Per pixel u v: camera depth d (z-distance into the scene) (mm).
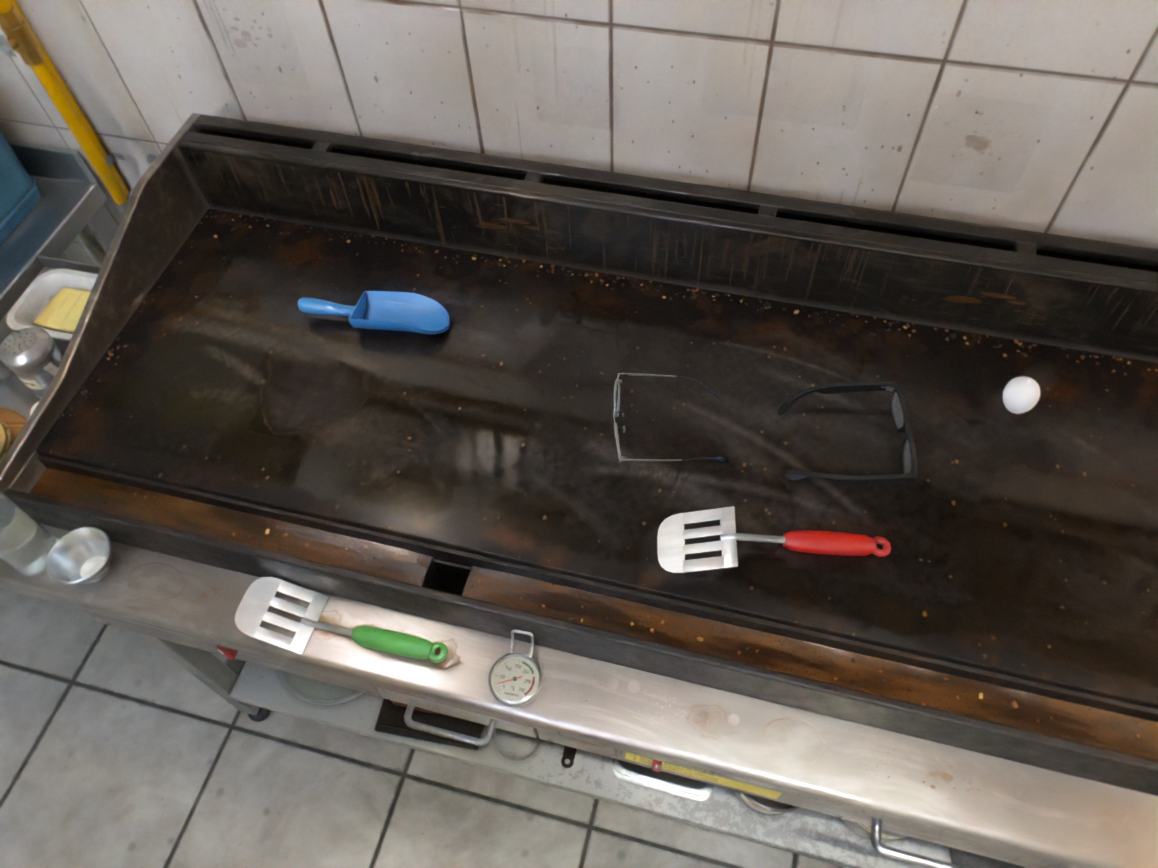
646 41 1070
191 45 1262
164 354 1223
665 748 963
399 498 1075
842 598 978
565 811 1723
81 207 1539
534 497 1068
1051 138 1038
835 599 978
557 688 1005
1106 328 1118
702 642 989
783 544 997
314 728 1835
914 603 971
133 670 1923
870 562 1001
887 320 1202
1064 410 1107
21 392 1285
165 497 1127
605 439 1111
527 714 991
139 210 1241
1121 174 1053
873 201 1178
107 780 1793
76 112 1415
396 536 1057
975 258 1091
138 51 1298
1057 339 1155
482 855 1685
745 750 958
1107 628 946
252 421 1151
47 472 1159
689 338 1199
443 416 1142
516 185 1205
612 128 1192
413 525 1053
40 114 1470
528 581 1040
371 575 1014
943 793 925
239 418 1155
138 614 1080
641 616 1010
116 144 1483
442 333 1223
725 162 1188
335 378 1185
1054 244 1100
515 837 1700
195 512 1114
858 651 969
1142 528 1011
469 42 1137
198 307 1271
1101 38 930
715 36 1043
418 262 1303
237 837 1721
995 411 1110
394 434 1130
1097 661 927
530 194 1192
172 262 1325
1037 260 1086
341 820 1731
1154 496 1033
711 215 1155
